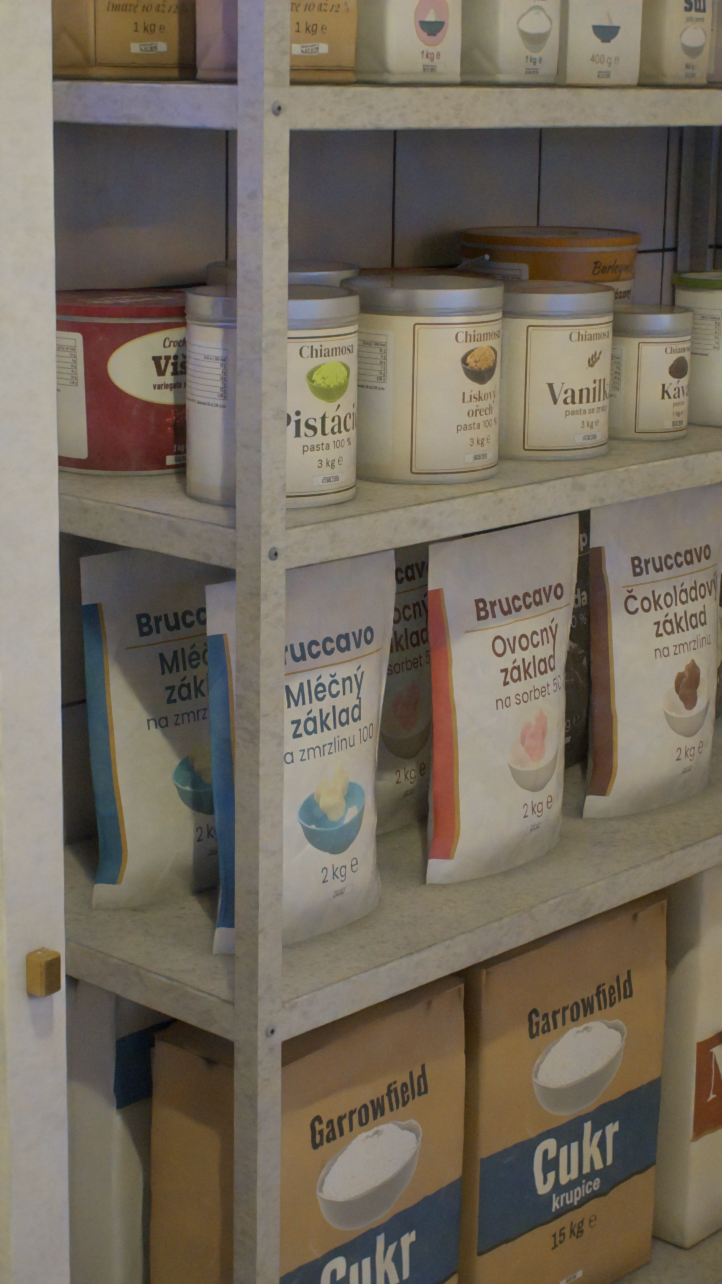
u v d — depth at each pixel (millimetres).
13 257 1028
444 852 2250
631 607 2419
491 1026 2326
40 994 1102
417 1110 2234
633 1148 2539
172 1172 2141
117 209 2265
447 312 2039
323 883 2086
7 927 1091
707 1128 2618
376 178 2523
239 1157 1978
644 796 2473
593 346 2203
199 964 2042
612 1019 2465
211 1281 2129
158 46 2015
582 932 2407
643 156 2862
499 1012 2333
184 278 2344
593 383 2213
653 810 2487
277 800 1905
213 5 1868
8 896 1088
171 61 2029
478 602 2215
